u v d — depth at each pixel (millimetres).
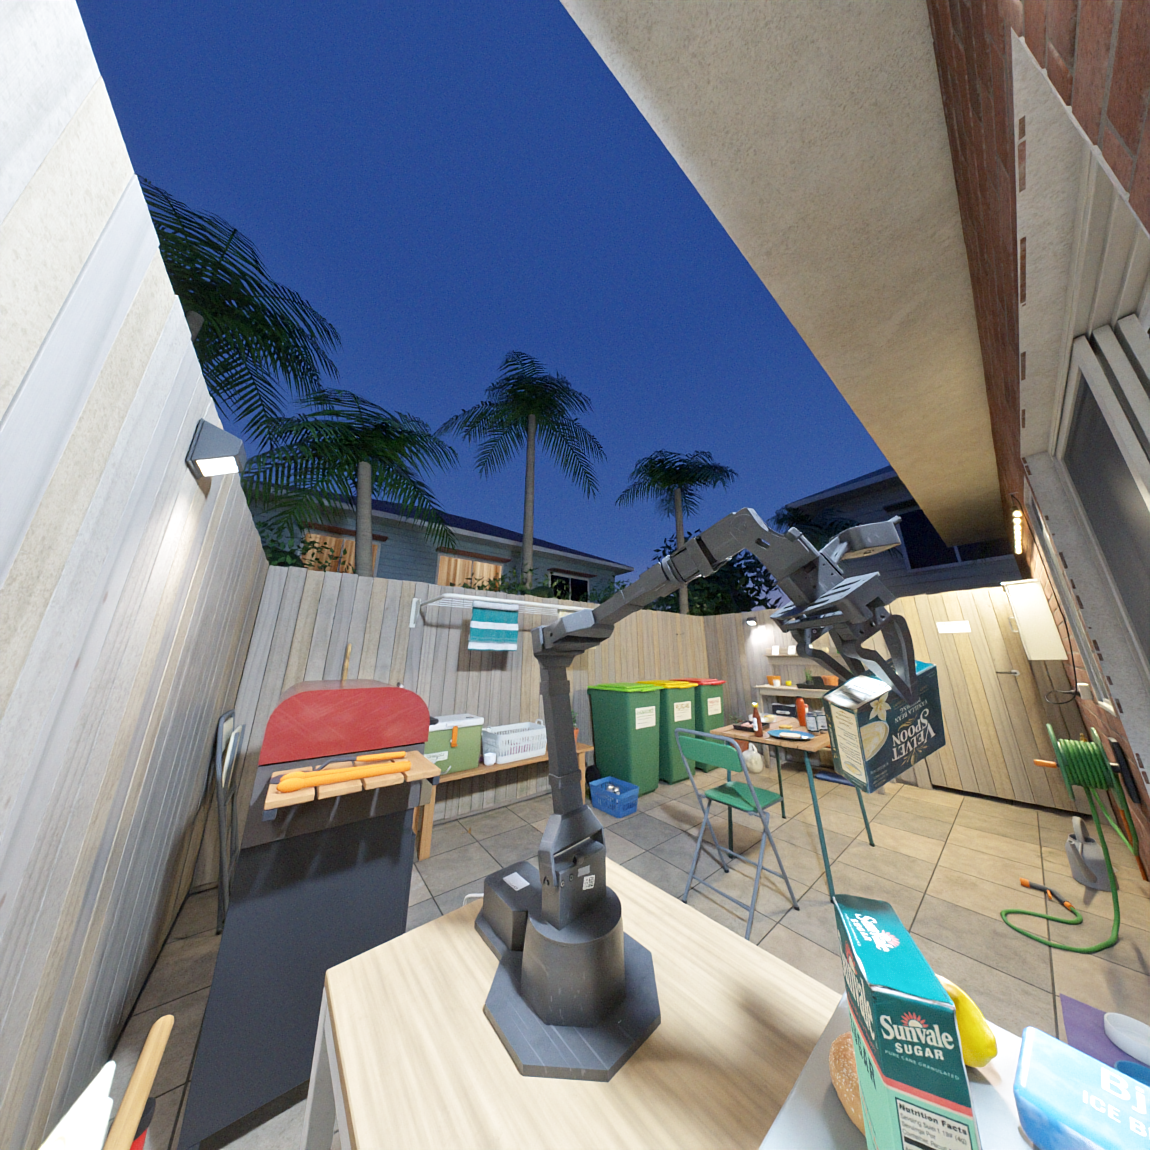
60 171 335
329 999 415
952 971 1310
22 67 282
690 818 2609
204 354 4468
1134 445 853
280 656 2184
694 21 826
